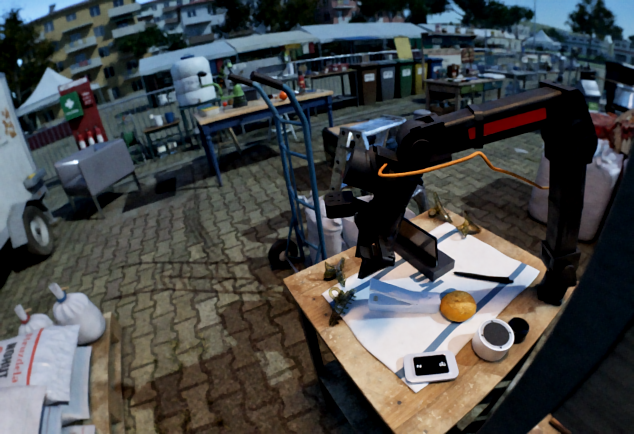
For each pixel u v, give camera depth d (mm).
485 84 3706
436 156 393
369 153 420
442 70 3881
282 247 1788
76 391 896
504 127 360
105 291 1802
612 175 1369
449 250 717
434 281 633
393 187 433
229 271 1905
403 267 689
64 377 817
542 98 330
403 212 456
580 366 104
